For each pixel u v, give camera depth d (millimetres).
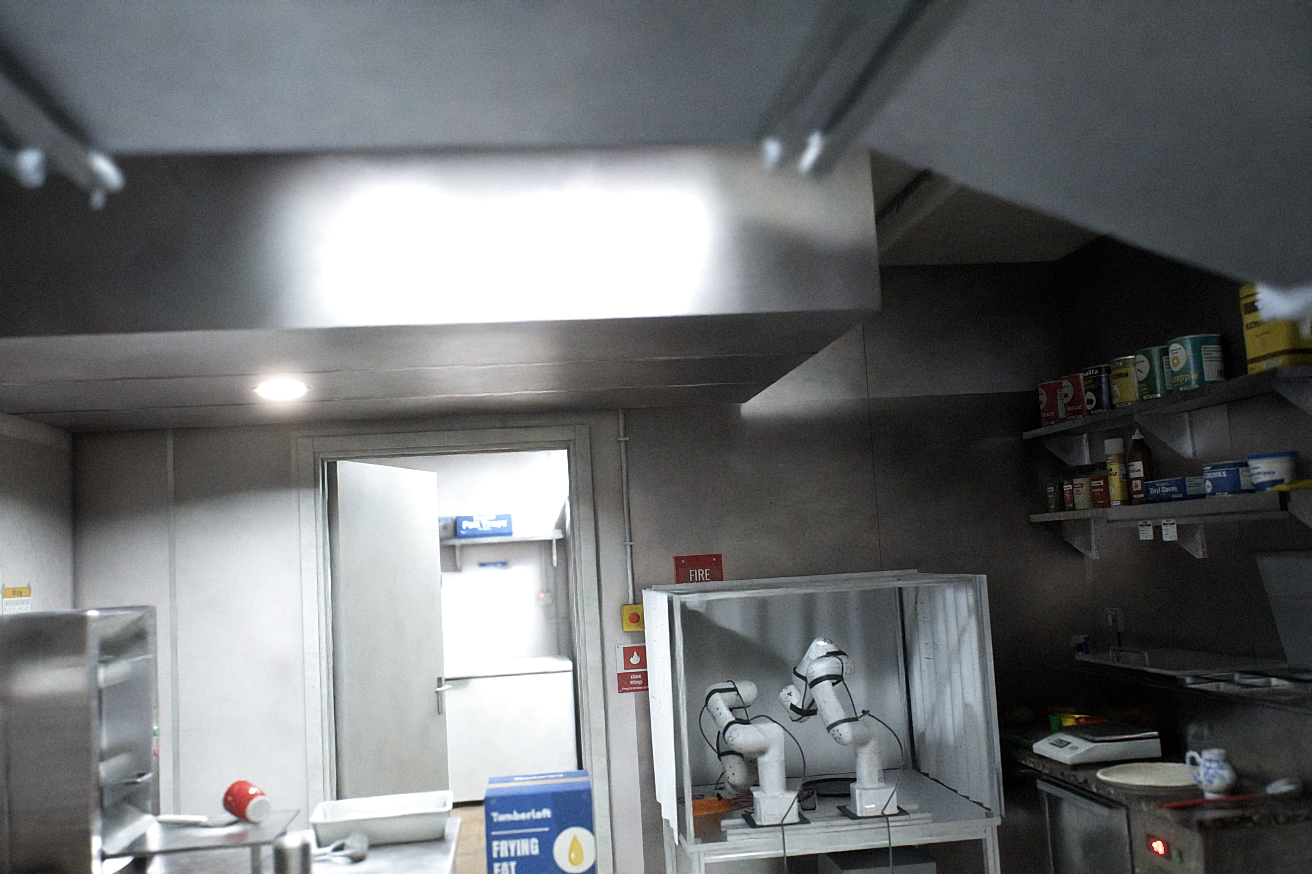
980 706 3719
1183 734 3340
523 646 8502
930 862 3699
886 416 4702
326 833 2888
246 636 4314
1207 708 3217
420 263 2780
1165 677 3437
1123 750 3370
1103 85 1265
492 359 3304
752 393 4359
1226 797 2818
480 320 2783
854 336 4720
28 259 2671
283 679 4314
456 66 1279
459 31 1194
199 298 2708
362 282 2758
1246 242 1523
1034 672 4668
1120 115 1313
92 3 1094
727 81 1367
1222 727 3152
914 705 4409
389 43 1212
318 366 3250
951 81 1358
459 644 8448
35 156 1475
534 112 1426
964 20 1230
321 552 4377
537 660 8090
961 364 4764
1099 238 4503
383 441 4434
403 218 2786
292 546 4367
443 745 5267
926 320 4765
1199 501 3503
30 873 2516
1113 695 3724
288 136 1457
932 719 4193
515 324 2839
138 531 4305
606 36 1228
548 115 1438
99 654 2782
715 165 2895
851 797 3600
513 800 2891
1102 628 4622
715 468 4595
